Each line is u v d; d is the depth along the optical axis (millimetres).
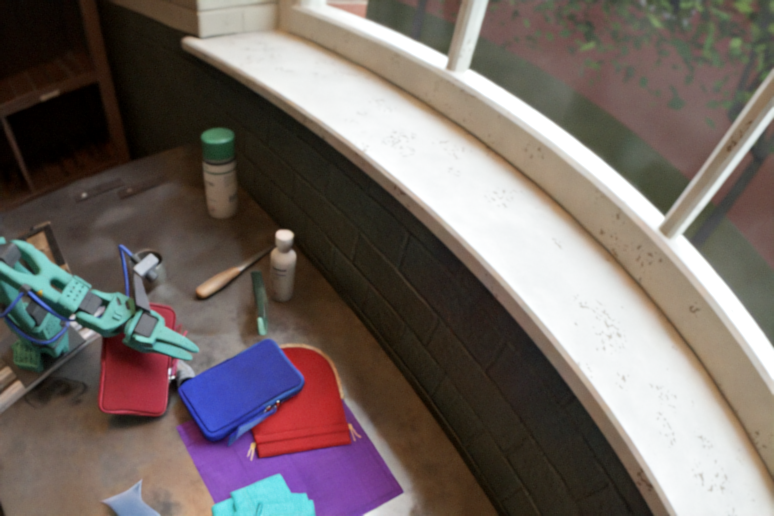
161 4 684
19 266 531
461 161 503
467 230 450
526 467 576
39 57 1147
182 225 850
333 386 709
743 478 357
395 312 690
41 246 797
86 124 1538
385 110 548
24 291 497
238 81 671
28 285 499
